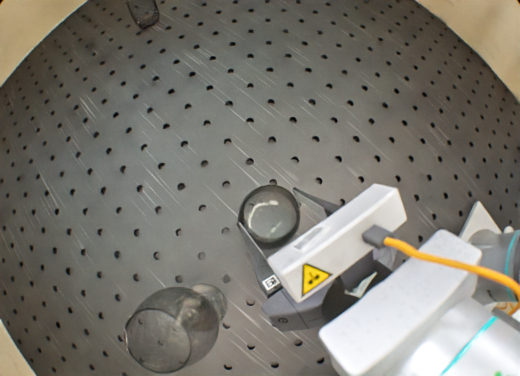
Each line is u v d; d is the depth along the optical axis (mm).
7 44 452
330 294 197
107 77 508
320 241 165
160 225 441
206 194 454
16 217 433
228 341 400
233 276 425
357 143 480
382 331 115
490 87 538
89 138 475
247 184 459
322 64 519
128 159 466
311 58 522
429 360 102
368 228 166
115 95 497
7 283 397
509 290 285
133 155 467
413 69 529
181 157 468
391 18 569
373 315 125
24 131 479
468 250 123
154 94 497
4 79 518
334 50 530
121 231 436
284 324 221
